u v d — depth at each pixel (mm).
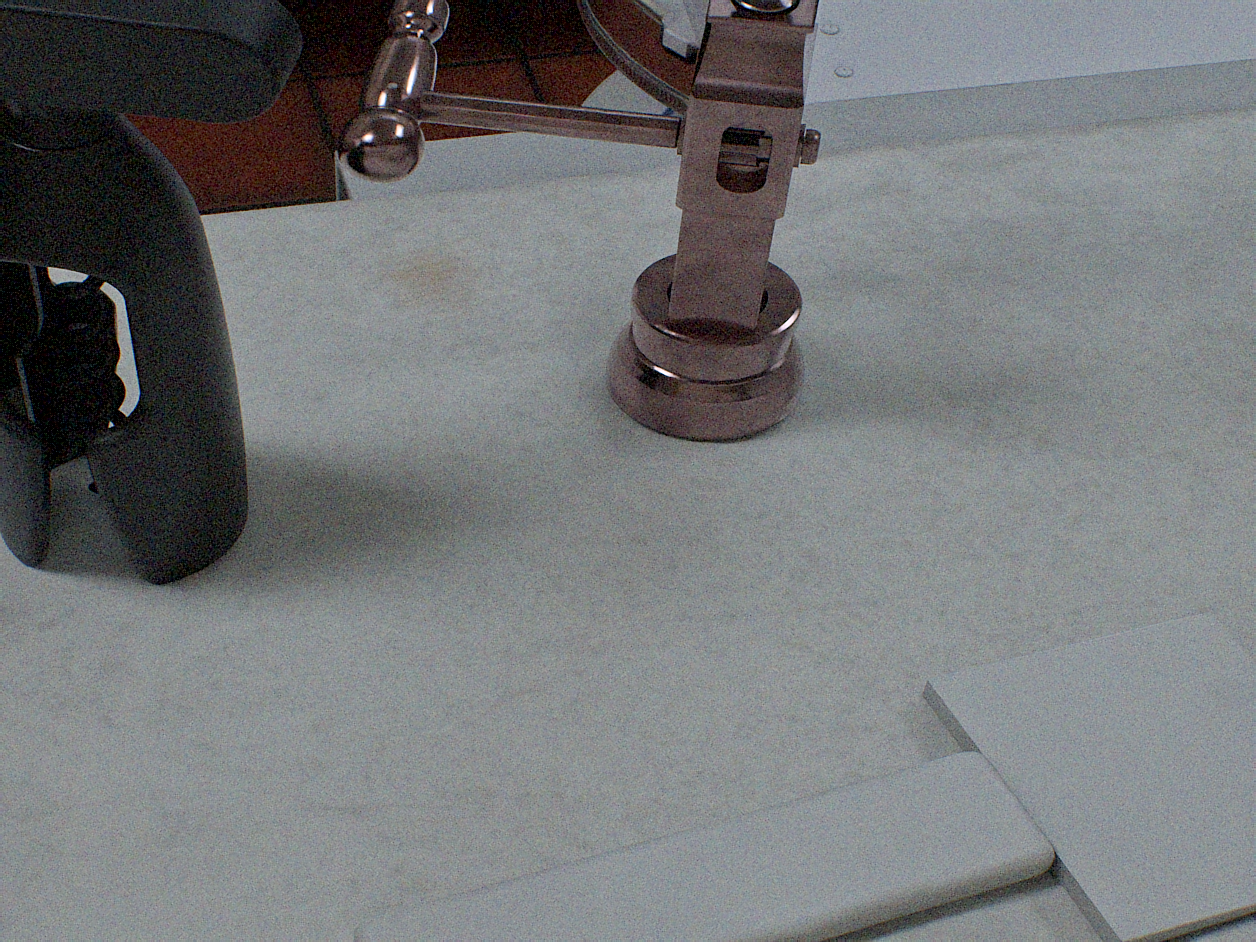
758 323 543
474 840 481
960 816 478
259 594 522
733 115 481
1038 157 642
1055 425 572
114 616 516
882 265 608
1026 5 1056
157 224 445
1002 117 679
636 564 534
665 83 1189
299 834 480
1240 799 492
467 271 598
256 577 526
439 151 655
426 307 589
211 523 515
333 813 484
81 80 414
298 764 492
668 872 465
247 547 532
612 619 523
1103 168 640
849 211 622
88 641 511
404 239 605
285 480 546
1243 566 543
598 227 613
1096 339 593
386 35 1985
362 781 490
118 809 482
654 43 1177
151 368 466
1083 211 627
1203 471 563
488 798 488
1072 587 536
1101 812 486
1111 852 479
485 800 488
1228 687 514
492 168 652
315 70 1948
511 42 1990
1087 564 541
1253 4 1066
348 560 531
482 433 560
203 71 409
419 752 495
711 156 491
